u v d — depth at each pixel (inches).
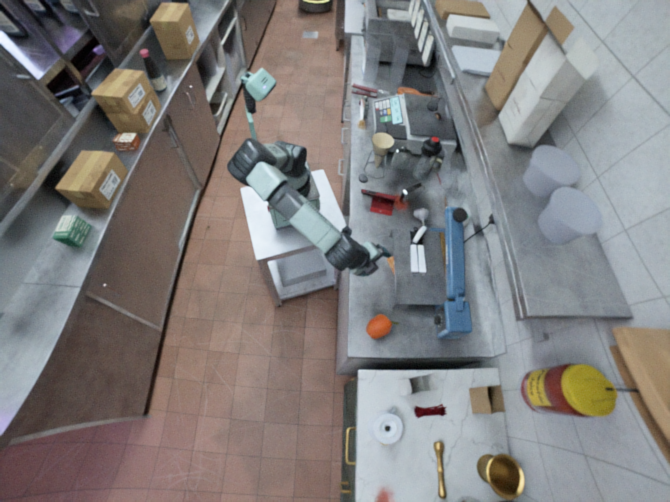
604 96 24.40
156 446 60.13
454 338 40.07
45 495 55.75
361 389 37.20
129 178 51.47
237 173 28.44
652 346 14.98
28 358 35.94
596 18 25.87
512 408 34.67
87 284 42.38
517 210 25.23
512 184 26.67
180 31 64.15
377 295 43.34
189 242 84.99
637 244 21.09
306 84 122.99
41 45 45.96
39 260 42.56
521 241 23.70
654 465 19.87
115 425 61.44
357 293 43.34
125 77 51.39
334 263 29.15
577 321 25.51
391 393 37.09
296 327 75.58
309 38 143.64
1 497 55.81
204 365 69.55
